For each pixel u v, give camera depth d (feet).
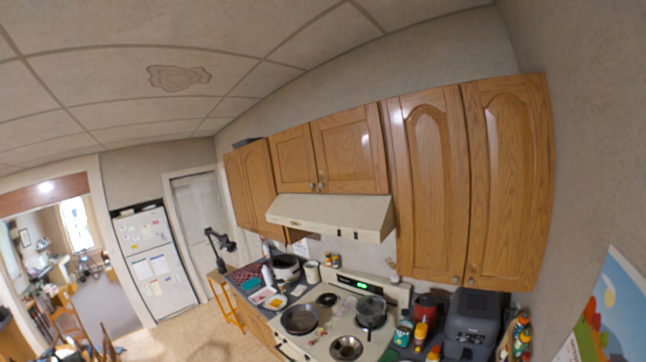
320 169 3.137
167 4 1.204
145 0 0.992
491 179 1.599
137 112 3.469
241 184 5.266
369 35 2.822
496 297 1.962
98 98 2.073
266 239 7.145
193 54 2.341
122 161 5.643
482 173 1.637
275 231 4.528
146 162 6.497
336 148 2.847
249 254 9.932
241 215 5.721
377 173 2.490
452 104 1.701
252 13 1.884
